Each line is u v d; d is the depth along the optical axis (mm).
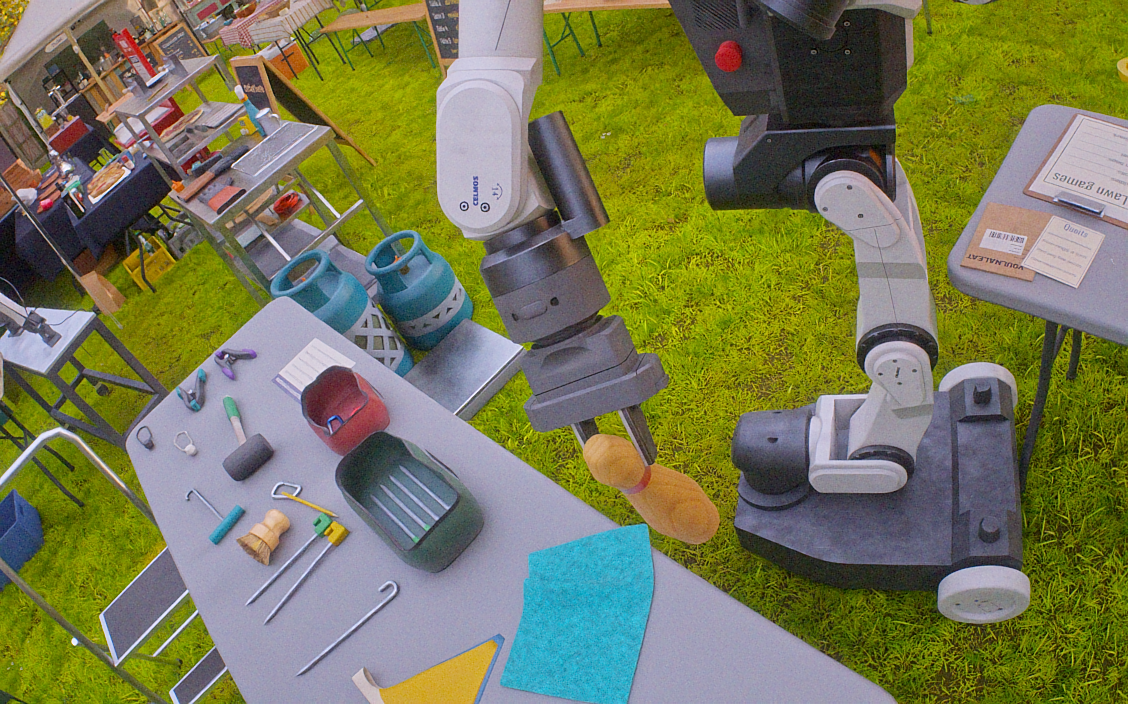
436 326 2683
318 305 2366
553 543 1037
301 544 1226
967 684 1249
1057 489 1452
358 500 1239
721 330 2255
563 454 2147
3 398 3942
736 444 1526
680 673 826
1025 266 1033
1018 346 1749
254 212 3090
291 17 5913
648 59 3950
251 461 1399
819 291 2192
